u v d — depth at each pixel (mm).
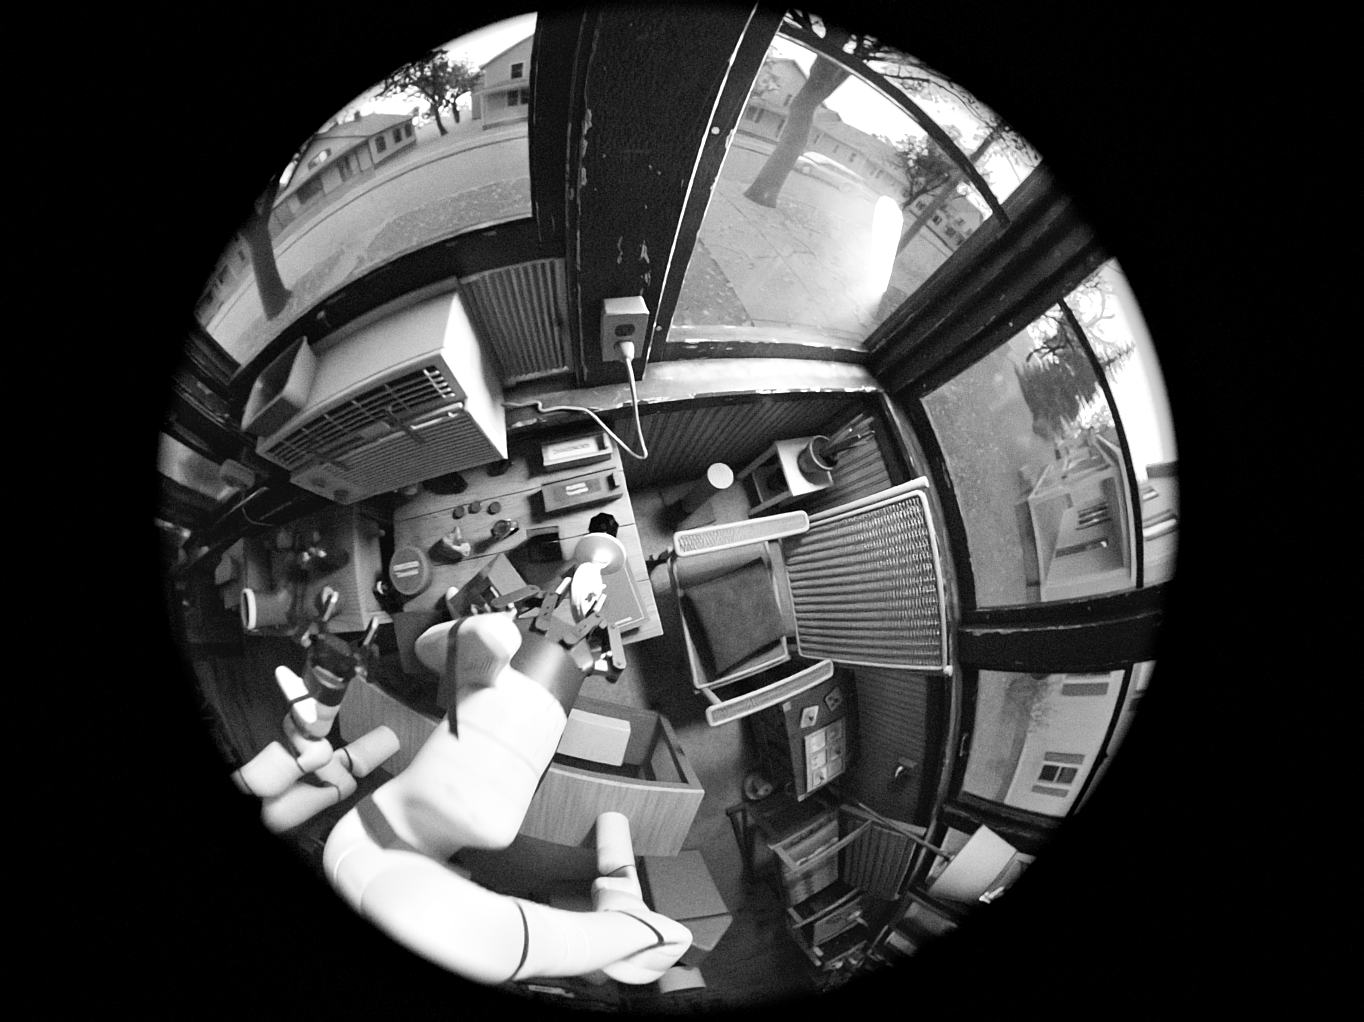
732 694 1401
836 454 1140
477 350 418
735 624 985
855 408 1071
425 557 619
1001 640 512
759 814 1098
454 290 303
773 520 975
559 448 737
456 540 640
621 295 410
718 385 708
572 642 231
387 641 1098
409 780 69
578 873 896
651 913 117
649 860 955
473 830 64
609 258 332
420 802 61
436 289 286
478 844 64
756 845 1132
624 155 179
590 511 760
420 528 657
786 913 768
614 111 117
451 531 676
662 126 145
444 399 354
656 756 1249
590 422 762
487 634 134
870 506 776
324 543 484
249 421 140
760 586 1046
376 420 317
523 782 106
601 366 580
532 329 484
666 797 595
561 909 573
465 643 134
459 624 143
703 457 1364
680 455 1261
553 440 733
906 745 862
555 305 444
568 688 182
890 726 989
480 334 433
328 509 507
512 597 254
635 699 1315
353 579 494
